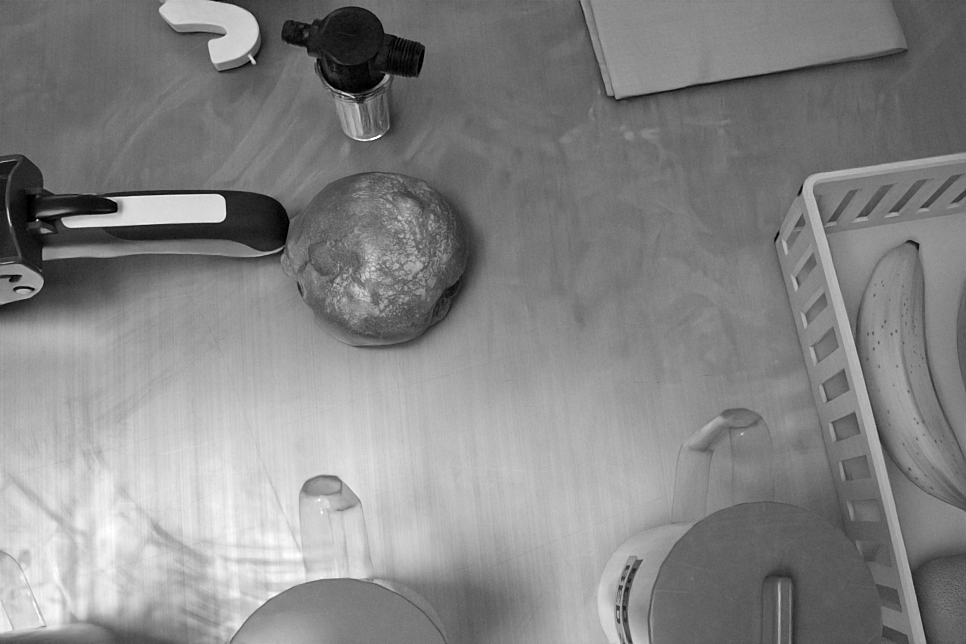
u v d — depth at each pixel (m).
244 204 0.499
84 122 0.568
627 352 0.534
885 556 0.502
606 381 0.530
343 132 0.567
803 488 0.516
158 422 0.523
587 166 0.563
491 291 0.543
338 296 0.492
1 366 0.530
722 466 0.519
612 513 0.512
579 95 0.574
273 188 0.558
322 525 0.510
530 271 0.546
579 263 0.547
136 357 0.532
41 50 0.581
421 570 0.504
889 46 0.575
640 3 0.585
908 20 0.591
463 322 0.538
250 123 0.568
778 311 0.541
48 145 0.565
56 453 0.518
